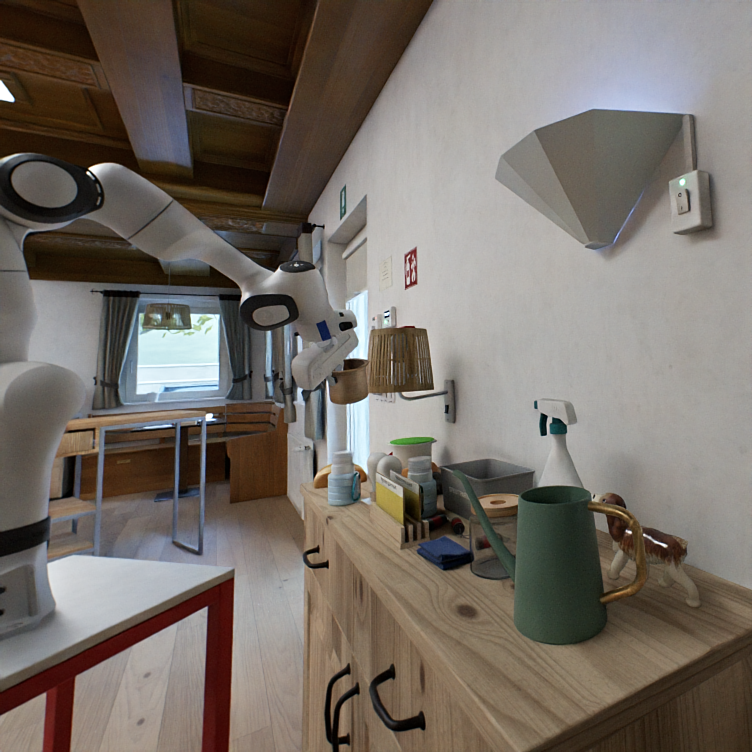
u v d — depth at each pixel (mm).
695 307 809
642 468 904
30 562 754
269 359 6284
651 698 515
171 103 2665
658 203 880
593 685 516
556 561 606
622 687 511
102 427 3088
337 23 1920
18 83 2769
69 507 3045
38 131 3251
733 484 745
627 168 871
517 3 1306
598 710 480
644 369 903
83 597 826
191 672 2086
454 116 1643
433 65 1812
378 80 2305
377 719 825
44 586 778
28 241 4925
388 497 1032
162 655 2228
